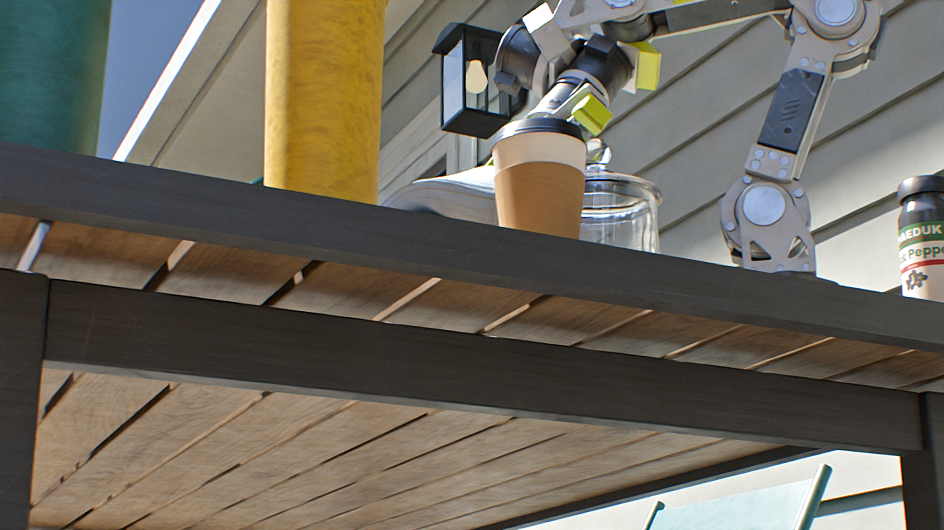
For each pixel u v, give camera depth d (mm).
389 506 1739
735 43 2535
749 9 1271
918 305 928
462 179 1110
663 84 2731
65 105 737
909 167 2064
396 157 4018
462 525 1921
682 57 2681
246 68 4421
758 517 2094
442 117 3308
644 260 831
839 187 2208
